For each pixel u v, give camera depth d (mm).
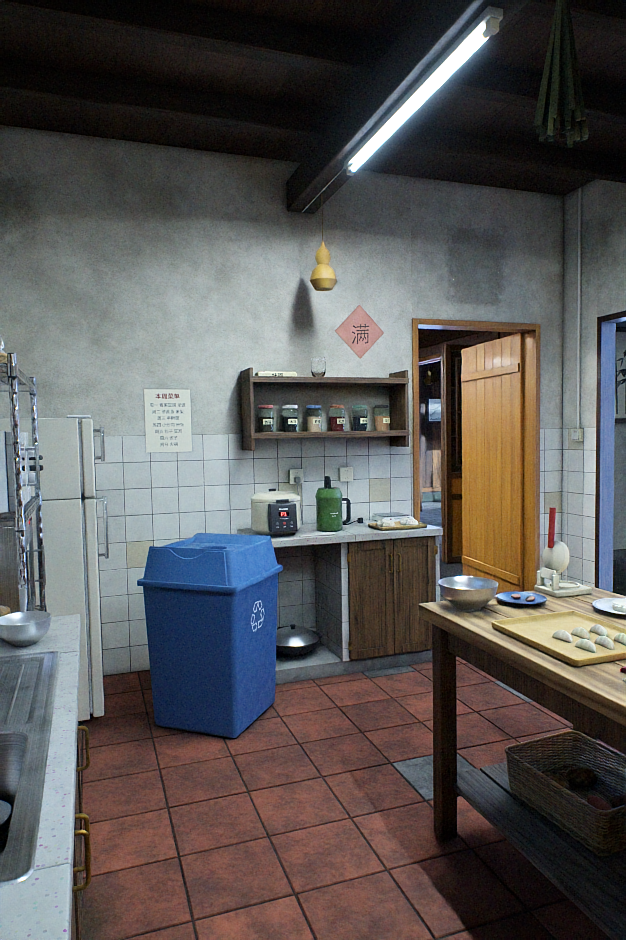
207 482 3885
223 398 3891
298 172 3712
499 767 2273
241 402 3908
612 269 4215
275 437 3755
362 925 1808
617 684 1473
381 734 2956
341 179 3471
